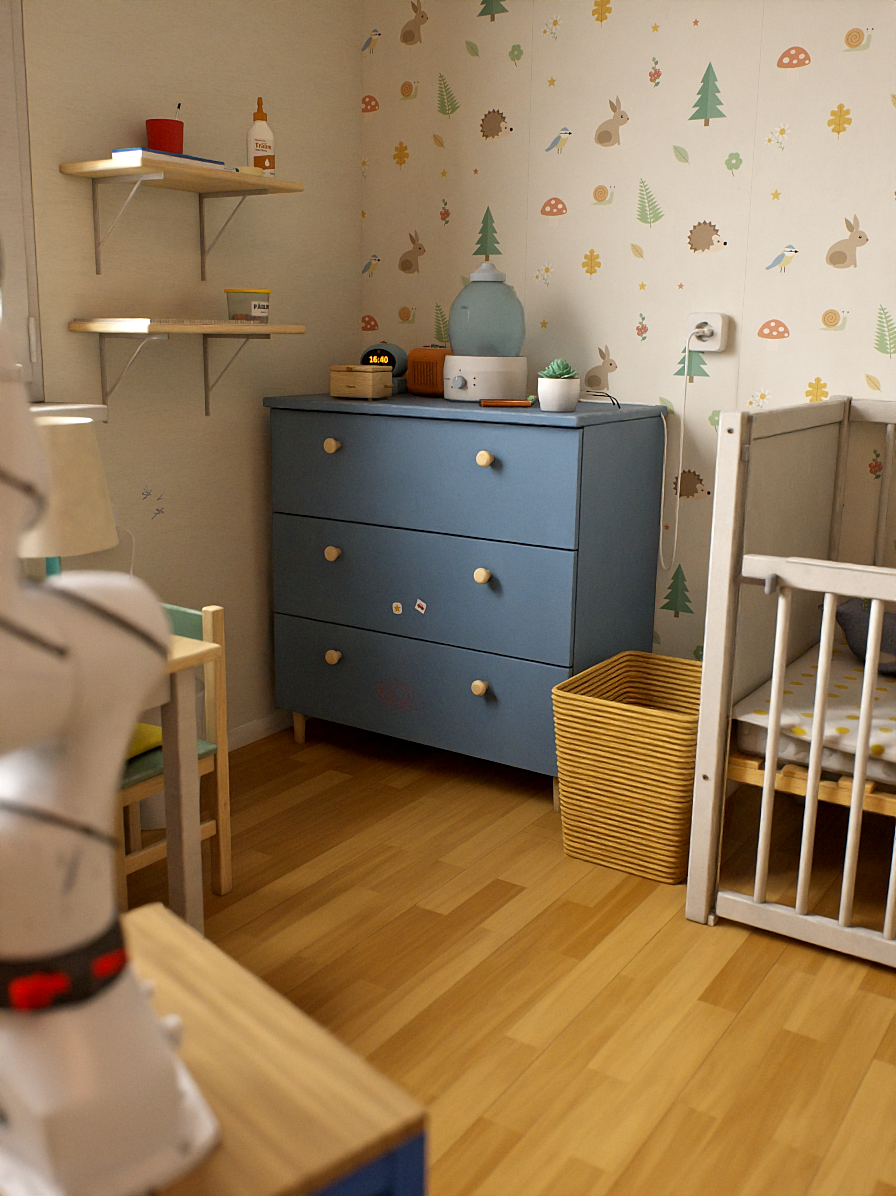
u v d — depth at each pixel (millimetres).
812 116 2307
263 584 2822
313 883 2140
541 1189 1384
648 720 2085
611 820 2188
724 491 1847
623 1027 1711
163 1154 802
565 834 2261
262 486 2771
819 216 2335
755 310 2440
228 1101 873
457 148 2757
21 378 796
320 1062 921
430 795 2551
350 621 2639
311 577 2679
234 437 2668
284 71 2638
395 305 2935
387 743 2865
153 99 2338
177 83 2384
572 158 2603
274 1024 970
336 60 2780
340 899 2082
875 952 1855
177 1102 818
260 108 2375
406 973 1846
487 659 2451
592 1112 1523
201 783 2597
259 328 2364
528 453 2307
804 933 1916
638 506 2519
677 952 1921
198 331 2226
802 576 1810
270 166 2400
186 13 2377
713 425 2536
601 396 2669
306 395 2726
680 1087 1576
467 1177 1402
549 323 2708
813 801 1871
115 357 2349
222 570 2696
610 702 2122
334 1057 928
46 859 793
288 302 2758
